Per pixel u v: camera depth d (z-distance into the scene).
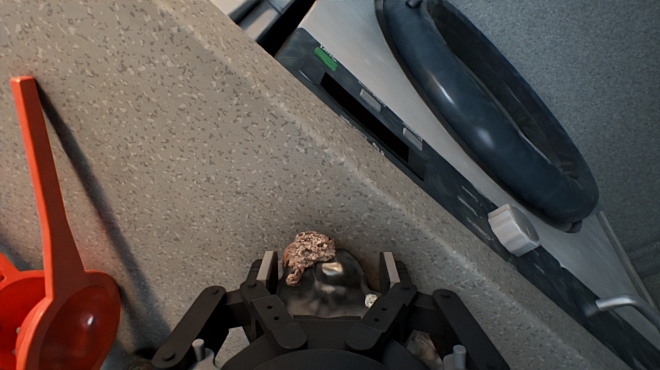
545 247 0.500
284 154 0.247
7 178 0.302
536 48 1.050
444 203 0.378
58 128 0.268
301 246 0.251
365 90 0.408
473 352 0.176
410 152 0.389
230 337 0.363
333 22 0.468
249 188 0.266
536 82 1.094
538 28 1.026
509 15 1.021
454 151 0.489
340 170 0.245
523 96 0.821
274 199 0.267
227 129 0.244
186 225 0.296
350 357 0.137
